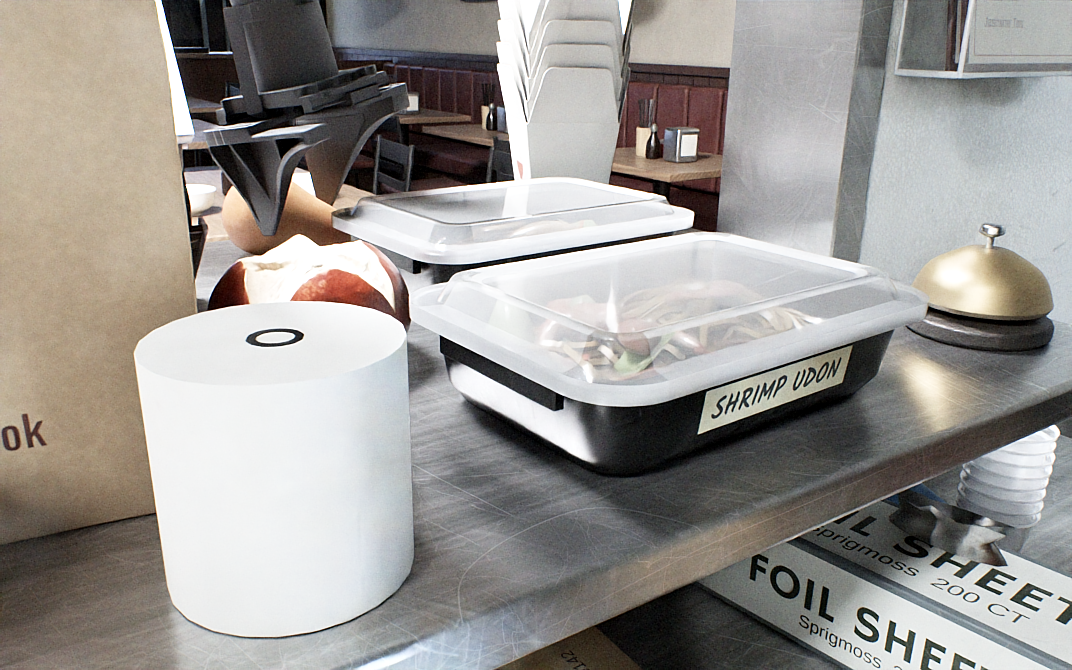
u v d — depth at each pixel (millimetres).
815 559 577
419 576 295
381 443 265
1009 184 855
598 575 301
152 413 252
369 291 440
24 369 293
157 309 308
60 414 303
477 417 418
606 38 720
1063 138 889
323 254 455
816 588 581
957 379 475
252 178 640
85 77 280
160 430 251
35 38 272
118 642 261
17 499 305
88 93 281
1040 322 530
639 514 335
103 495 319
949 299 524
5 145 272
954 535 572
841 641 575
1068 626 504
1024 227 895
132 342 308
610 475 365
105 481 317
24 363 292
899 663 546
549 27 707
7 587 285
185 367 249
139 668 250
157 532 318
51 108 277
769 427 412
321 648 260
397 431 273
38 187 279
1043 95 844
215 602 262
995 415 434
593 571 301
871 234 752
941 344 530
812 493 360
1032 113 842
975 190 824
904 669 544
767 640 606
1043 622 507
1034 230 908
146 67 288
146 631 266
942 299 527
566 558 306
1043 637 494
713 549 333
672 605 641
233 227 673
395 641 263
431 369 476
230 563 255
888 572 552
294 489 249
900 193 759
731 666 580
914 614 531
